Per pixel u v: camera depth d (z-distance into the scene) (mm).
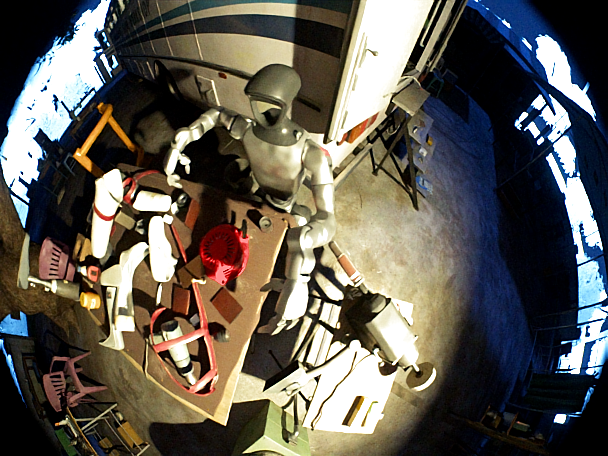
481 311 1524
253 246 648
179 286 579
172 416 972
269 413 959
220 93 1035
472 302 1547
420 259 1629
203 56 761
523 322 1512
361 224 1668
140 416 863
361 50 328
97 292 498
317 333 1374
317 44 437
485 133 2887
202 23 498
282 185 603
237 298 592
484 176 2232
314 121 777
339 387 600
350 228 1646
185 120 1911
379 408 574
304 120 812
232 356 534
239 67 727
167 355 496
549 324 1529
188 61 843
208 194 684
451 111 2758
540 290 1754
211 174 1686
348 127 692
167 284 574
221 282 600
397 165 1936
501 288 1641
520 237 2006
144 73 1467
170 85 1587
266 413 963
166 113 1962
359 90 512
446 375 1297
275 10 359
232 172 1555
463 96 3466
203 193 689
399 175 1894
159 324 526
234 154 1774
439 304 1514
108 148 1736
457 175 2073
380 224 1688
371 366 632
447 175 2030
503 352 1362
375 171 1821
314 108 688
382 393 597
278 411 1055
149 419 885
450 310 1504
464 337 1425
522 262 1846
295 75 315
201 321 515
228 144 1802
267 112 413
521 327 1484
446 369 1318
